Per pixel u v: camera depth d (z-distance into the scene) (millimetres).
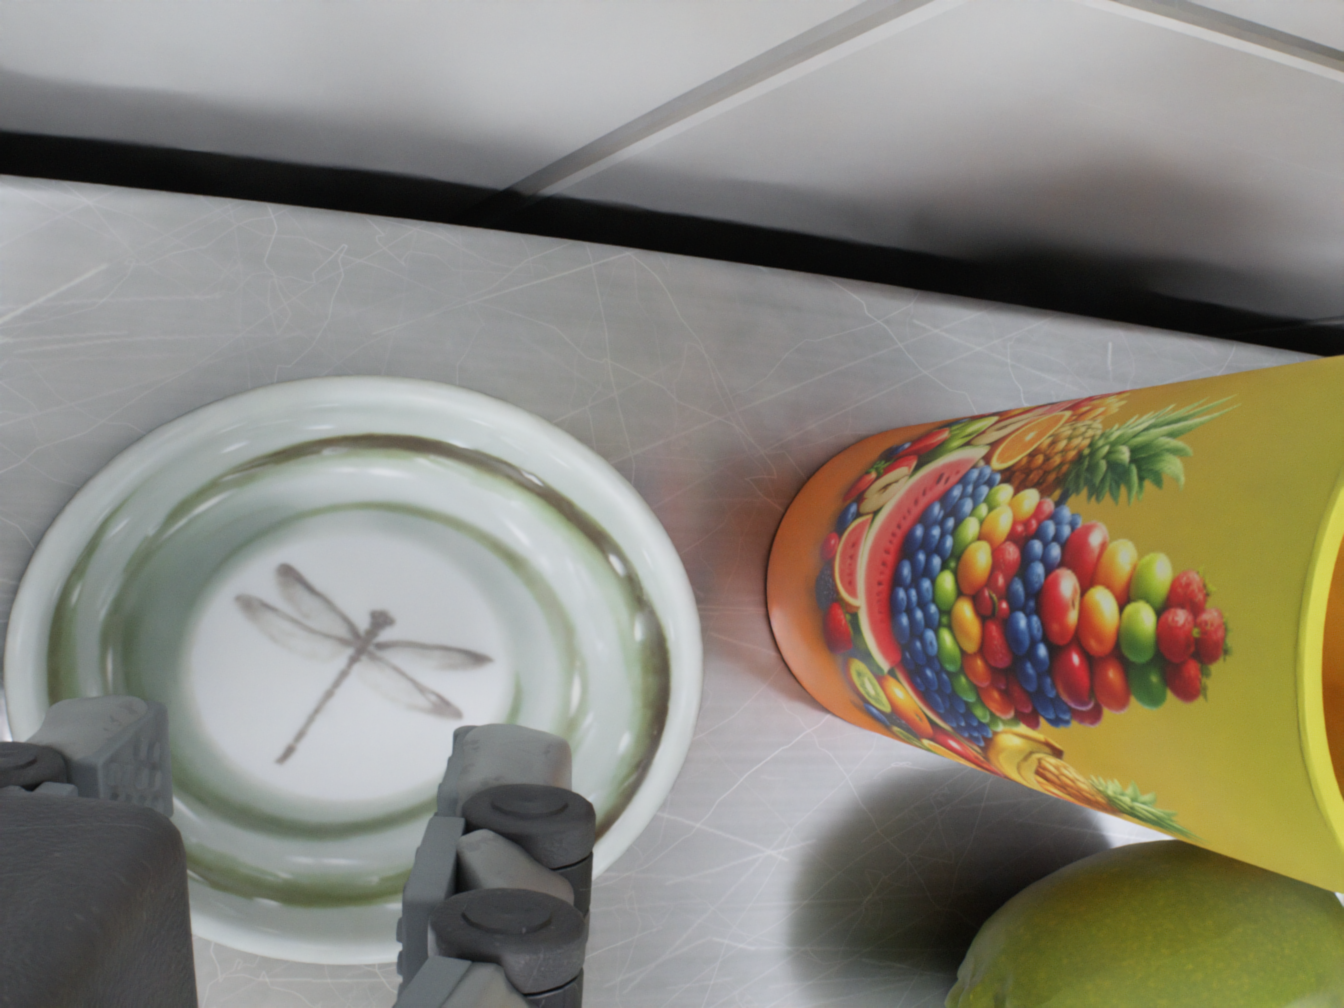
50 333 217
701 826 257
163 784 179
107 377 221
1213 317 385
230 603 219
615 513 228
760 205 297
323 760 224
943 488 220
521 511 232
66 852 69
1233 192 254
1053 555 187
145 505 207
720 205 300
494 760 167
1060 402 226
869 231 315
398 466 226
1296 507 151
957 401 277
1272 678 148
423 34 200
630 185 287
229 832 217
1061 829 286
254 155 276
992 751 212
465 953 124
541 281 247
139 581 212
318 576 224
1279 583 149
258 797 220
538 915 129
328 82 226
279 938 207
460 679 233
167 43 207
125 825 73
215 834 215
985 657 199
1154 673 166
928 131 234
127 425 222
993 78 204
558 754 172
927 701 220
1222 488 163
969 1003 246
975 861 279
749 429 261
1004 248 321
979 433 228
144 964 69
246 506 219
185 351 225
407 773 229
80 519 197
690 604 231
